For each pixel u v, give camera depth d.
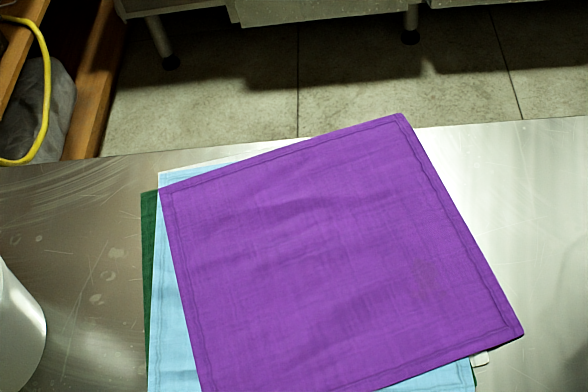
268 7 1.523
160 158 0.474
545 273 0.371
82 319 0.401
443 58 1.790
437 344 0.351
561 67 1.704
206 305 0.389
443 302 0.366
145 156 0.478
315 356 0.359
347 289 0.381
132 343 0.385
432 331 0.356
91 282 0.417
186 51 1.983
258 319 0.378
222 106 1.807
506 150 0.429
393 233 0.399
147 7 1.668
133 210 0.448
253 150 0.464
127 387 0.368
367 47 1.864
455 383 0.338
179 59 1.964
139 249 0.427
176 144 1.746
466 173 0.423
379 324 0.364
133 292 0.407
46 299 0.414
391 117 0.462
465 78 1.730
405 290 0.375
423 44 1.837
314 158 0.445
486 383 0.338
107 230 0.441
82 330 0.396
